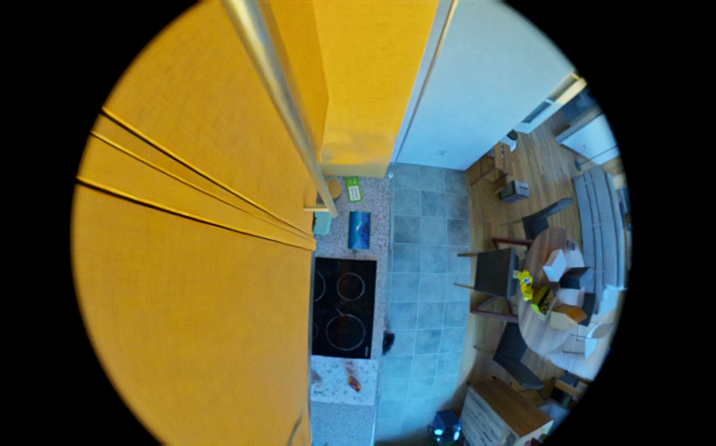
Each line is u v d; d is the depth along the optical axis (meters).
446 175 2.002
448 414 1.546
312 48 0.272
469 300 1.818
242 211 0.158
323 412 0.897
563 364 1.582
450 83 0.899
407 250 1.907
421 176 2.006
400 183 2.000
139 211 0.059
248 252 0.172
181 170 0.084
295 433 0.271
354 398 0.908
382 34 0.281
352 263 1.008
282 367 0.250
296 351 0.326
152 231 0.068
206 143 0.100
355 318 0.970
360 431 0.870
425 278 1.865
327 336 0.960
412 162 1.999
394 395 1.701
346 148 0.789
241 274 0.159
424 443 1.567
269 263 0.220
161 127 0.062
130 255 0.055
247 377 0.152
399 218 1.951
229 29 0.078
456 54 0.682
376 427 1.640
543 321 1.043
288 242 0.286
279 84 0.080
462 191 1.974
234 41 0.090
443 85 0.929
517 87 0.744
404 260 1.895
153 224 0.069
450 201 1.962
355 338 0.956
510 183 1.736
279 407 0.218
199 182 0.101
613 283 1.109
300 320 0.358
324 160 0.903
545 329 1.031
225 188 0.134
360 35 0.288
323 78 0.398
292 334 0.306
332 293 0.991
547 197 1.941
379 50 0.326
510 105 0.912
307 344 0.419
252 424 0.139
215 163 0.114
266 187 0.201
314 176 0.200
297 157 0.296
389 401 1.691
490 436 0.940
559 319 0.942
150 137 0.057
